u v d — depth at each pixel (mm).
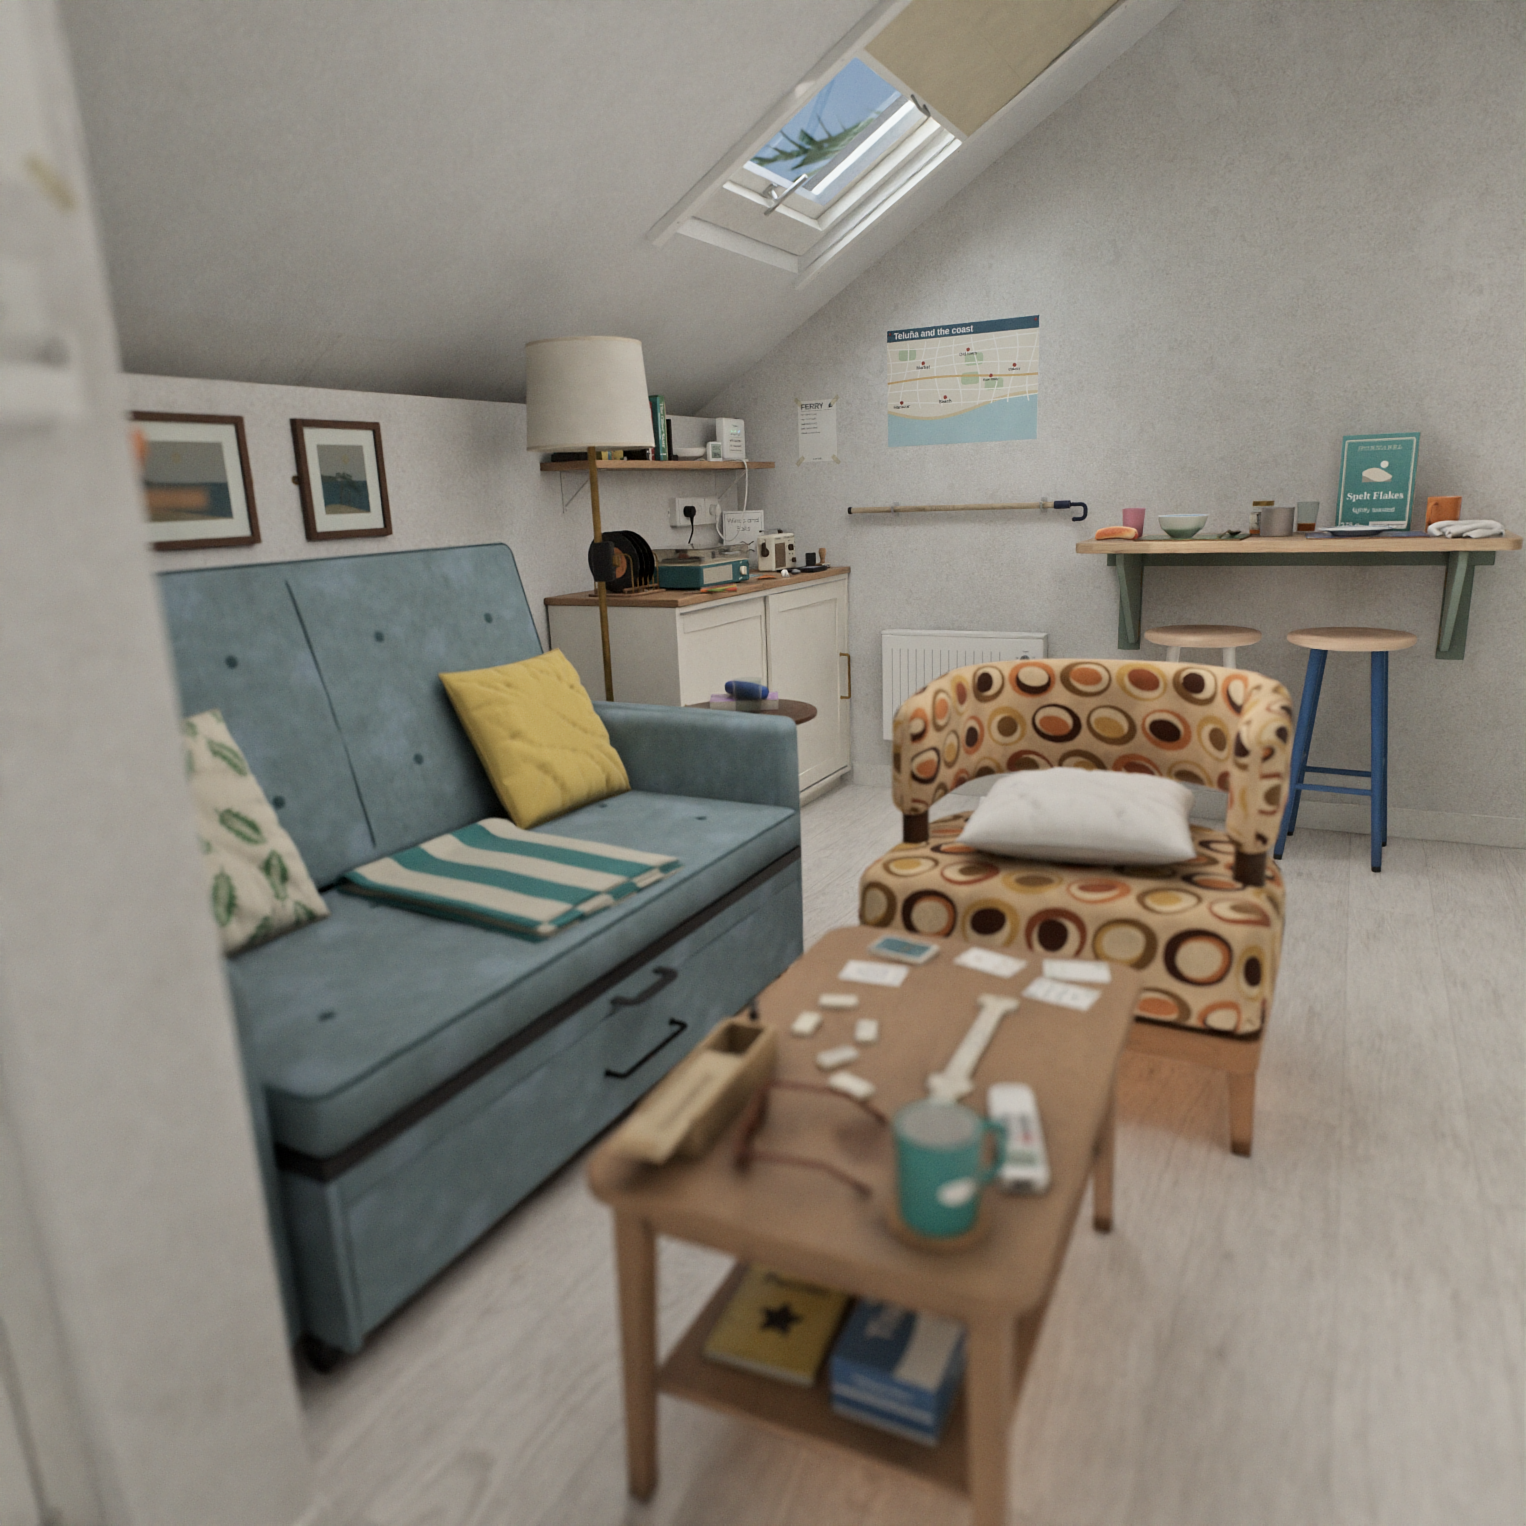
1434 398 3065
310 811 2015
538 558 3161
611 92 2222
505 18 1903
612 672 3142
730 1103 1218
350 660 2153
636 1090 1929
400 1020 1487
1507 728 3169
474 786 2378
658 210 2715
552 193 2431
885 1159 1141
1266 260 3173
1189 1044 1803
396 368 2765
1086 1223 1670
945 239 3573
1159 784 2060
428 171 2159
